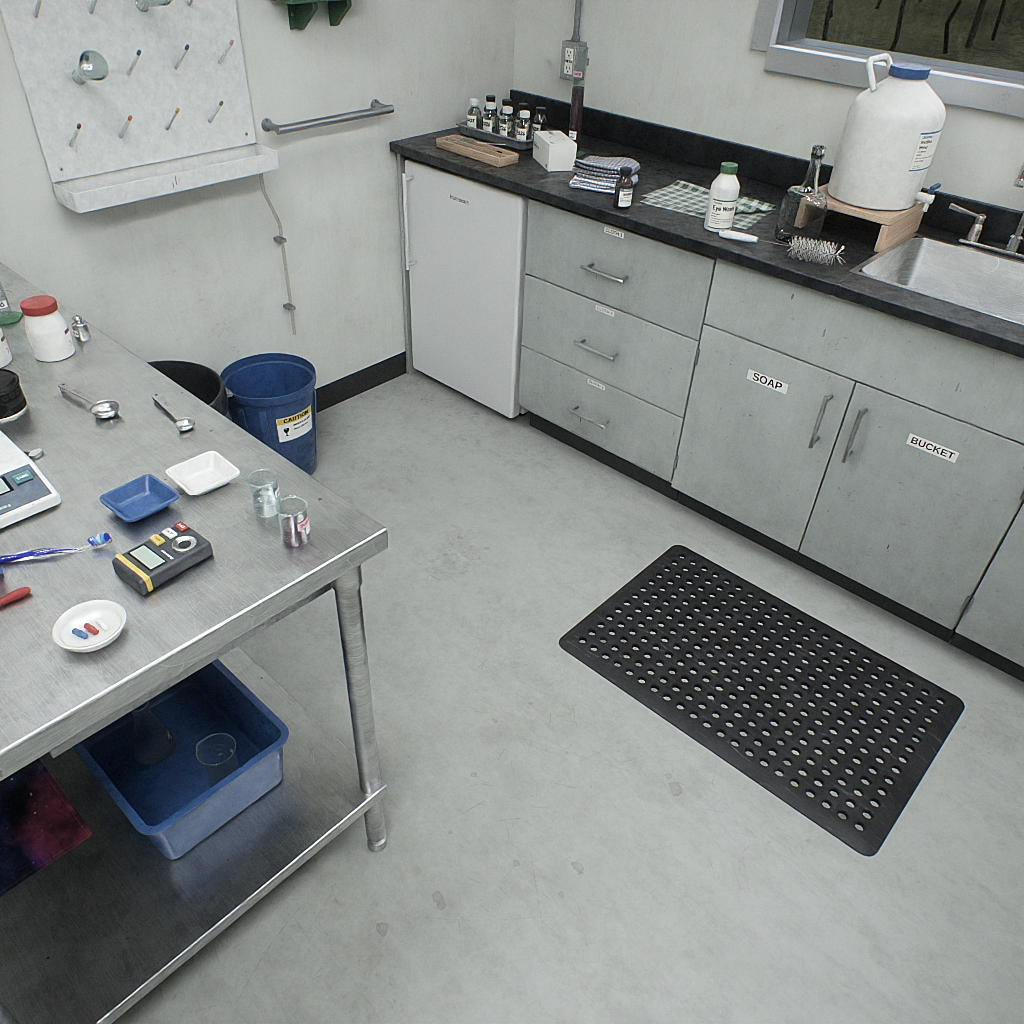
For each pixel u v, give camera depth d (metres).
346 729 1.986
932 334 1.885
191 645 1.027
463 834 1.783
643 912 1.664
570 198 2.386
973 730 2.053
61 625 1.016
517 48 3.011
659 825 1.817
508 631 2.259
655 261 2.308
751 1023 1.511
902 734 2.020
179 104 2.216
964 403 1.904
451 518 2.637
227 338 2.671
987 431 1.899
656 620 2.295
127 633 1.033
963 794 1.908
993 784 1.932
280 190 2.573
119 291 2.339
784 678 2.147
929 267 2.255
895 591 2.248
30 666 0.986
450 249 2.860
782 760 1.947
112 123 2.114
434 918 1.639
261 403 2.491
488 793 1.864
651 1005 1.528
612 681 2.129
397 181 2.897
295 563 1.146
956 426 1.939
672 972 1.575
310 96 2.506
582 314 2.579
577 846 1.771
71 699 0.950
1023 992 1.571
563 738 1.989
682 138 2.703
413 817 1.810
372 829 1.685
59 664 0.990
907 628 2.325
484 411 3.158
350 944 1.594
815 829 1.823
